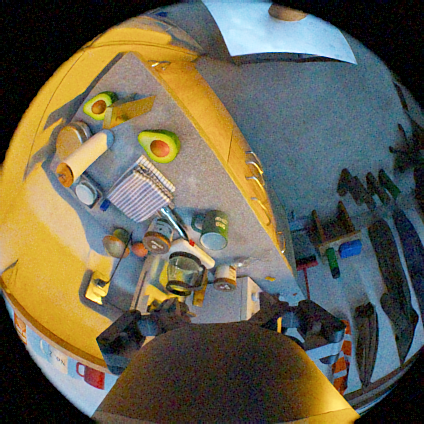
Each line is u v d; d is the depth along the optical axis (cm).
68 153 36.0
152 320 12.1
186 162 47.4
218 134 66.8
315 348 7.3
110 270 69.4
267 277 86.1
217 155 46.3
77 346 40.1
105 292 59.4
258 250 72.2
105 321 57.7
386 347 73.5
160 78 31.6
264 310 11.0
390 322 86.1
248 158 98.3
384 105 74.9
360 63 53.4
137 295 62.3
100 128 38.5
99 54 14.8
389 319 88.6
